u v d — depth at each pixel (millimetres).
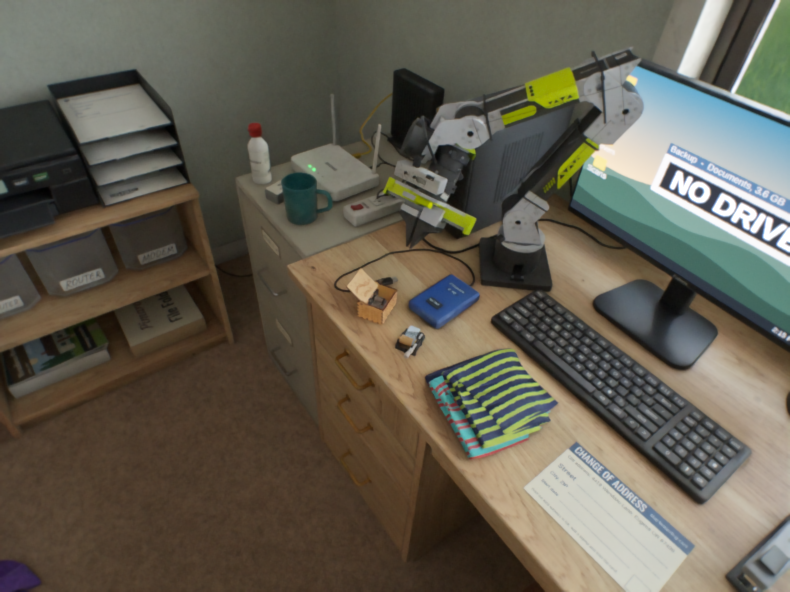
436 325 955
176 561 1348
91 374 1670
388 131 1868
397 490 1144
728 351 963
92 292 1530
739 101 759
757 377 922
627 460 792
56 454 1542
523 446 801
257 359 1836
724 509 743
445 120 870
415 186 1275
